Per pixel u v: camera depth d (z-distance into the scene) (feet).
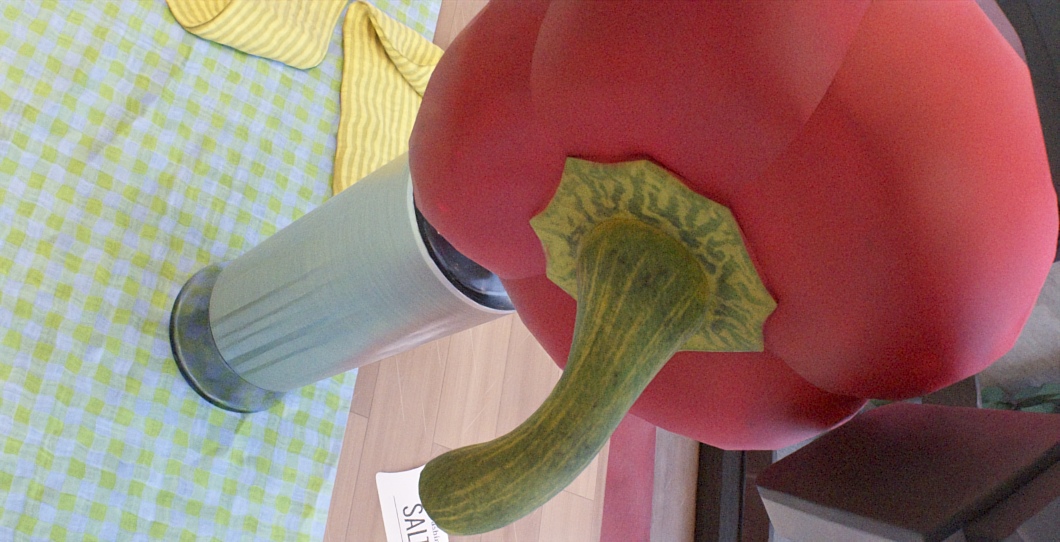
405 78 1.788
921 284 0.280
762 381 0.359
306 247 1.091
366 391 1.587
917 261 0.279
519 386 1.826
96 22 1.404
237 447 1.397
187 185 1.449
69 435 1.227
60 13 1.364
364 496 1.530
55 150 1.312
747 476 3.280
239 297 1.214
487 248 0.384
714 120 0.300
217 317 1.263
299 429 1.476
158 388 1.335
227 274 1.276
